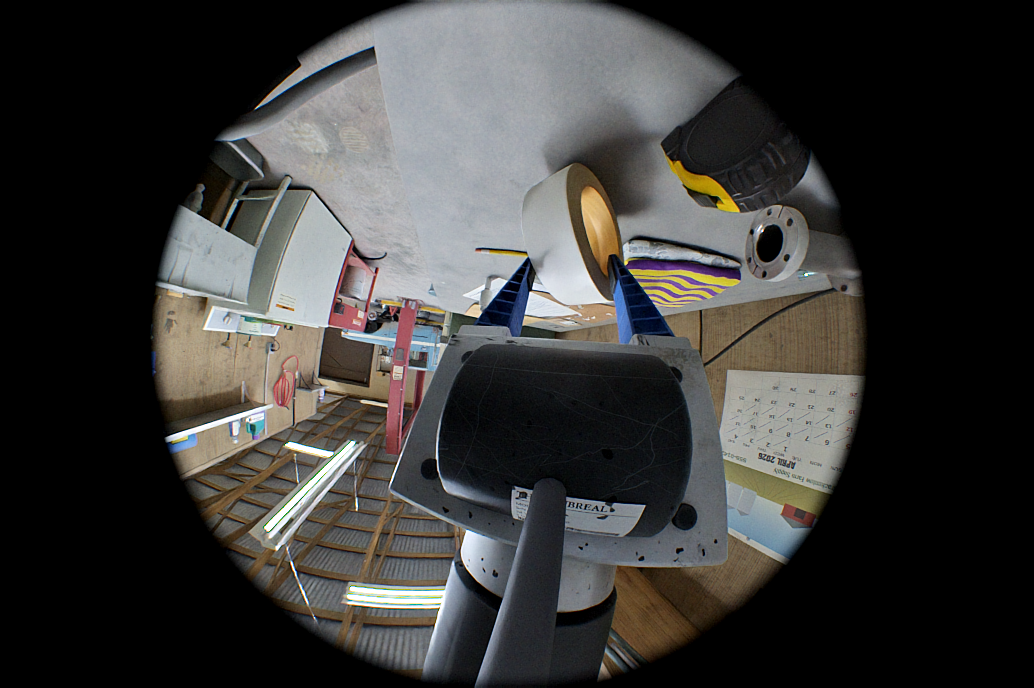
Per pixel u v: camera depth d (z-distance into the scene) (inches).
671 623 5.89
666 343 2.76
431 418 2.22
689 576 7.96
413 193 6.83
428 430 2.13
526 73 2.47
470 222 8.84
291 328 40.85
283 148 18.91
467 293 21.28
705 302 12.27
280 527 18.97
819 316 5.42
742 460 8.62
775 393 7.68
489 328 3.75
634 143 3.66
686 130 2.56
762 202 2.00
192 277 12.33
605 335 27.45
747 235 4.67
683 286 9.11
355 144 22.82
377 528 71.77
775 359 8.04
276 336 49.90
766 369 8.56
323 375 260.75
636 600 8.82
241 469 90.13
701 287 8.66
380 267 86.11
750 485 7.46
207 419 21.35
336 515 93.23
